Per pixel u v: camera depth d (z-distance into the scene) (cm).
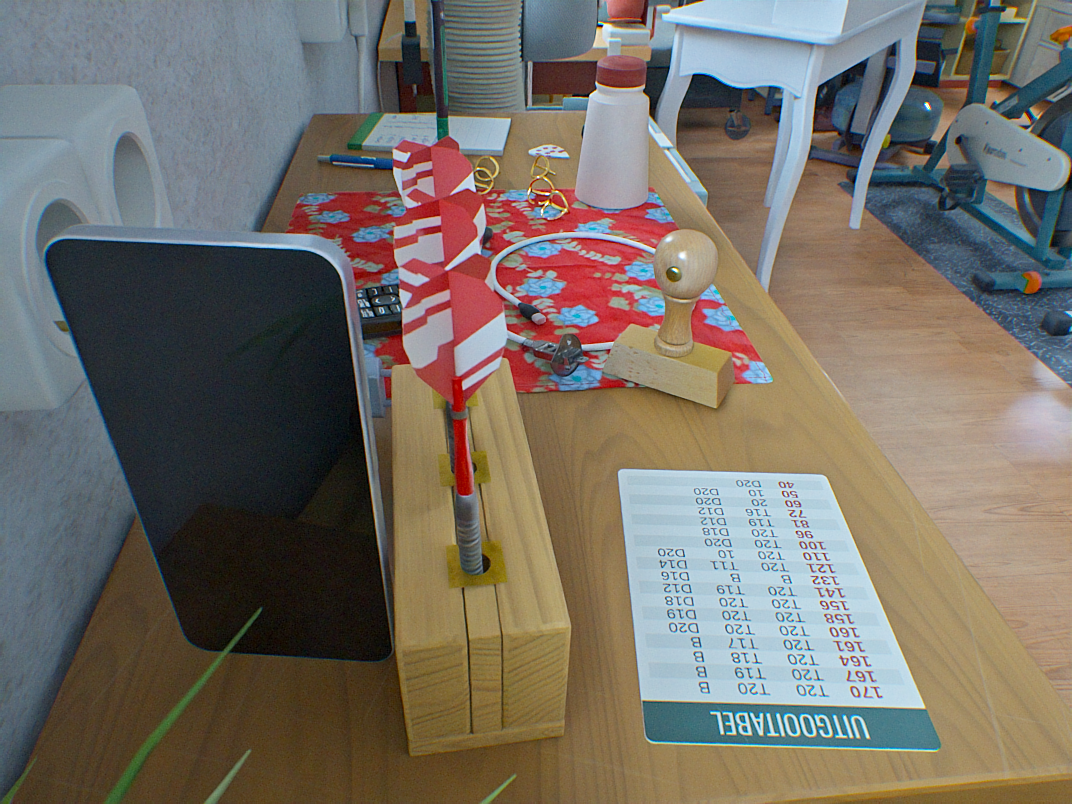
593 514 35.2
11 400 21.9
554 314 49.7
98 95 26.9
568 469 37.7
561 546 33.6
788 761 25.9
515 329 48.1
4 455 26.7
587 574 32.3
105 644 29.1
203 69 50.6
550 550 25.6
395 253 22.3
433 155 26.6
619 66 58.7
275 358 21.0
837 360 207.6
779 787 25.2
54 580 29.6
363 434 22.4
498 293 51.8
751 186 311.8
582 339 47.3
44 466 29.2
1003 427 185.0
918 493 165.4
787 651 29.3
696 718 27.0
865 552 33.7
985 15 263.6
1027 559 150.7
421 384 33.1
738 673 28.5
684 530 34.4
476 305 18.9
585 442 39.4
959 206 281.1
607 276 54.2
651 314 49.9
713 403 40.9
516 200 65.3
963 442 180.0
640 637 29.7
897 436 181.3
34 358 21.2
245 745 26.0
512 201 65.1
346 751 25.9
